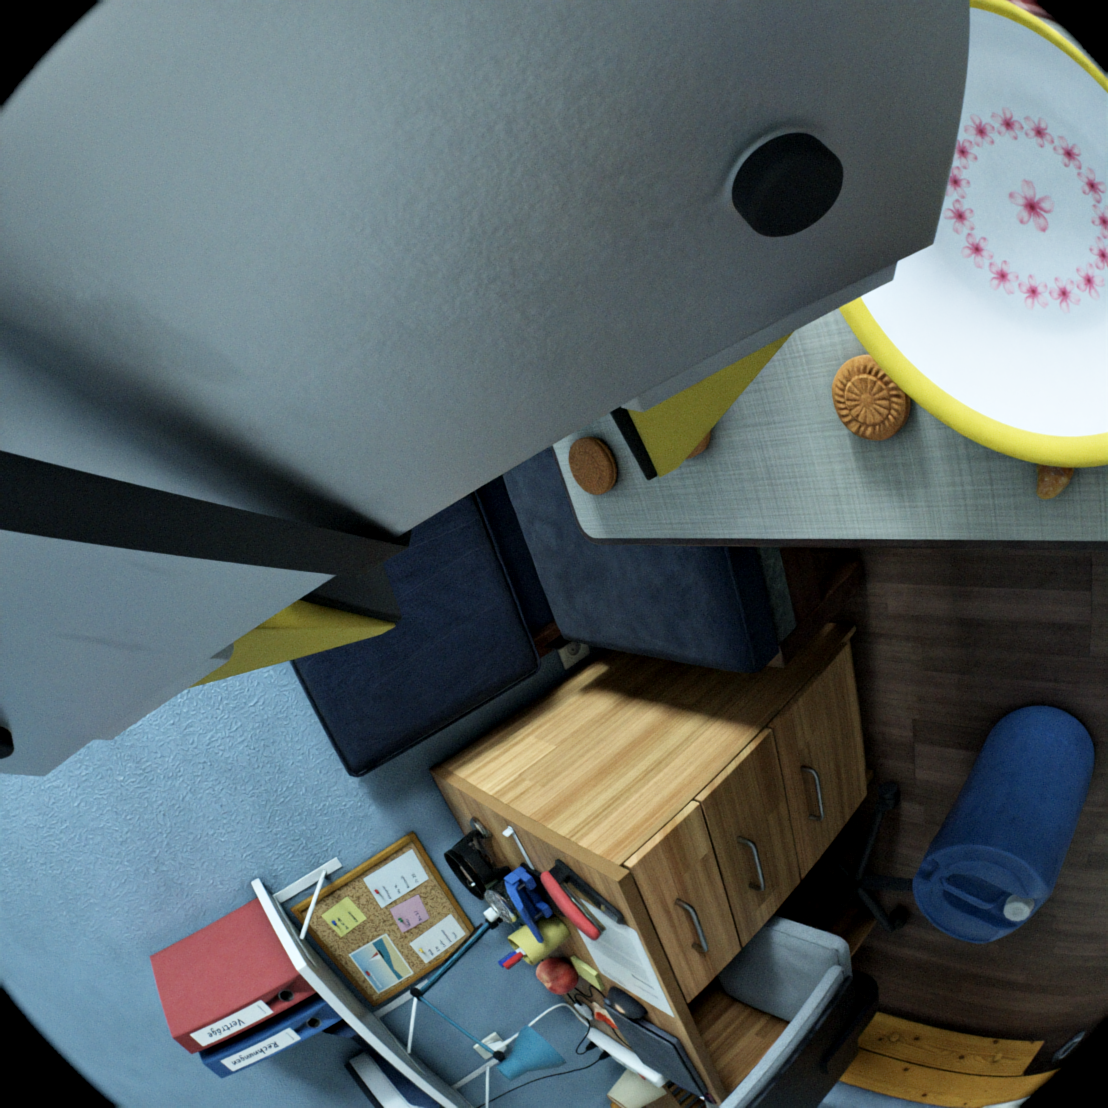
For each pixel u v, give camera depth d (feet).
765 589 3.291
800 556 3.488
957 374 0.805
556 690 4.840
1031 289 0.727
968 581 3.383
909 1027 4.906
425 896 4.263
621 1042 4.476
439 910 4.328
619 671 4.795
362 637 0.360
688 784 3.298
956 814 2.911
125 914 2.903
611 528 1.761
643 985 3.242
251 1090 3.168
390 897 4.090
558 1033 5.048
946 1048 4.286
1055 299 0.700
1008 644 3.283
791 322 0.185
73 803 2.800
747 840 3.301
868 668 4.223
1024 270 0.722
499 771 4.023
